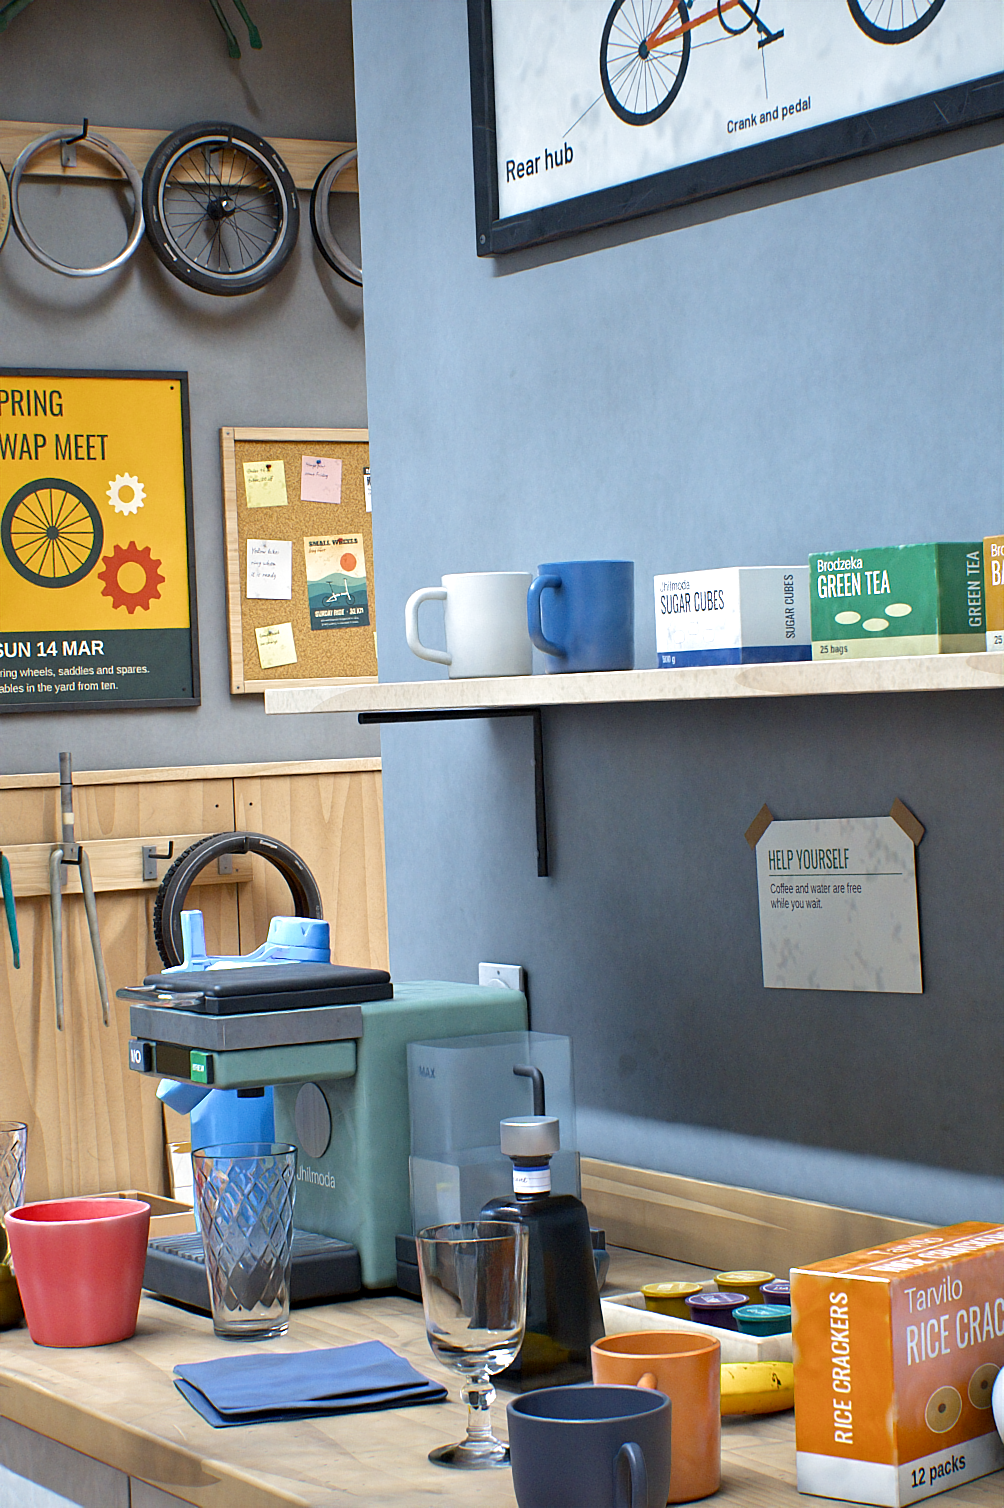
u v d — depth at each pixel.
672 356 2.580
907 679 1.979
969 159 2.248
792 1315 1.834
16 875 6.760
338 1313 2.439
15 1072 6.778
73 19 6.869
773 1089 2.501
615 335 2.652
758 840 2.499
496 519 2.831
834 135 2.353
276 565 7.095
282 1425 2.064
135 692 6.928
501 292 2.807
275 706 2.733
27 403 6.804
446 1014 2.519
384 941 7.234
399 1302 2.475
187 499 6.987
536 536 2.773
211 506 7.030
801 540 2.439
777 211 2.448
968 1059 2.291
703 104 2.512
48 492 6.827
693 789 2.580
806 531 2.433
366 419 7.229
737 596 2.244
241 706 7.064
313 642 7.143
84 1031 6.859
